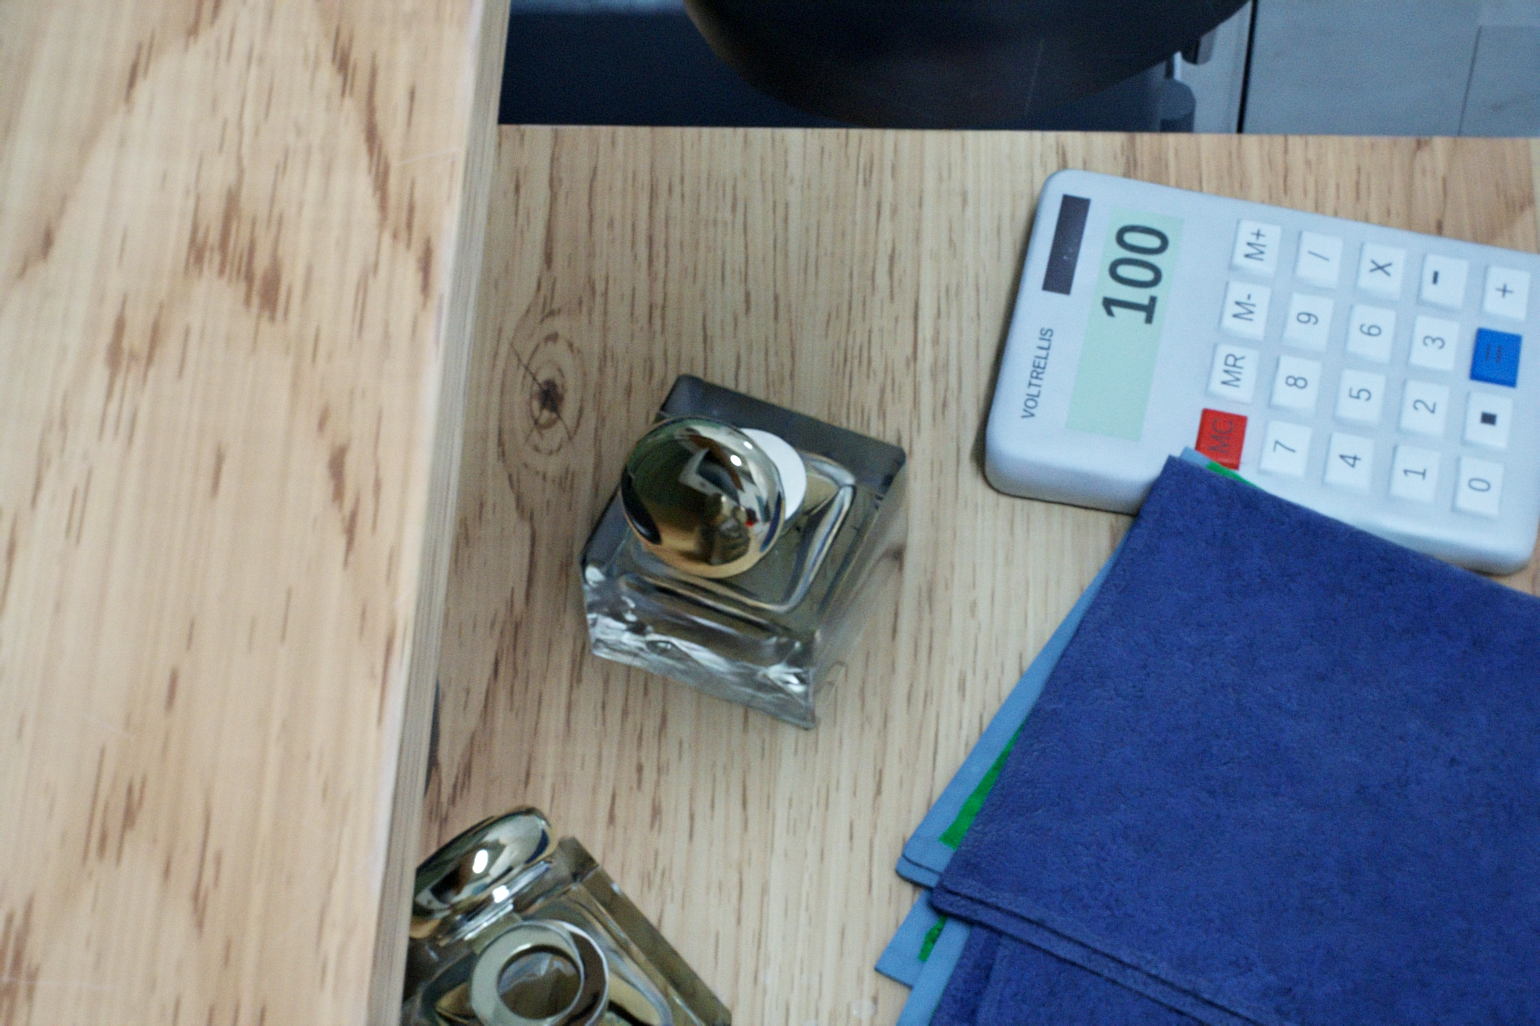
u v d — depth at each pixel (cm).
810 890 90.3
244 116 39.4
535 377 99.2
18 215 38.8
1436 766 89.7
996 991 87.4
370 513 36.5
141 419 37.2
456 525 96.6
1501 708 90.5
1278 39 172.0
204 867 34.3
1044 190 99.8
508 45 108.4
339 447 37.0
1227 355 96.5
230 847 34.4
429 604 36.9
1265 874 88.2
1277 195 101.9
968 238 101.4
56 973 33.8
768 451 91.2
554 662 94.2
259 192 38.8
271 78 39.7
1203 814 89.2
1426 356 96.6
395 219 38.6
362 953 33.8
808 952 89.3
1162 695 91.1
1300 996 86.4
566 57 108.7
